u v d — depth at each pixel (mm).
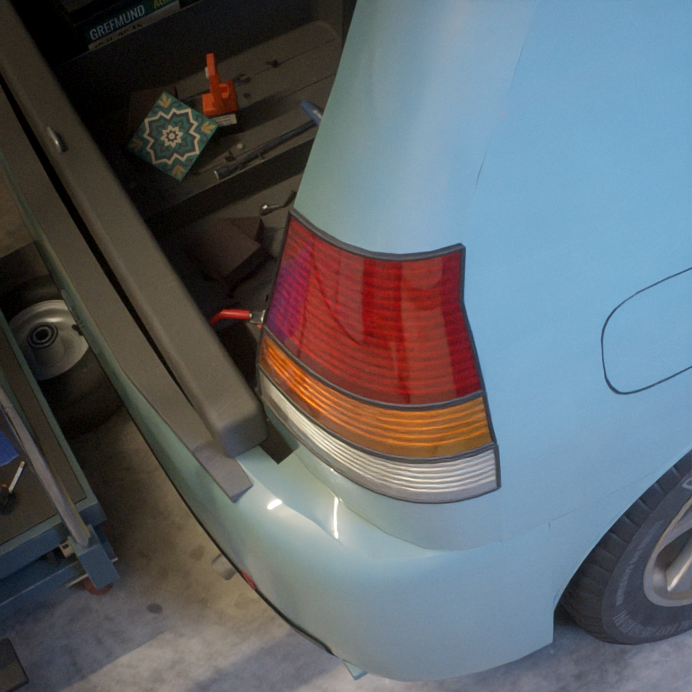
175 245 2023
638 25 1166
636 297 1332
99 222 1700
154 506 2247
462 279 1220
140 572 2179
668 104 1226
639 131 1226
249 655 2104
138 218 1704
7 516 1883
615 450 1496
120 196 1724
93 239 1773
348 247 1200
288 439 1527
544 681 2088
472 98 1133
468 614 1635
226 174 2097
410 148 1149
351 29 1134
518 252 1237
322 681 2082
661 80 1208
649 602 1922
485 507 1457
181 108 2090
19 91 1845
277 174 2083
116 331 1689
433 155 1152
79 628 2121
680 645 2123
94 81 2119
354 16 1129
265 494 1564
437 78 1121
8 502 1894
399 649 1665
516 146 1174
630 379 1405
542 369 1332
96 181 1739
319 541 1535
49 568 1956
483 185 1180
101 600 2150
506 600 1646
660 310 1361
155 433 1674
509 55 1124
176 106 2089
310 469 1555
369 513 1507
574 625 2140
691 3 1181
